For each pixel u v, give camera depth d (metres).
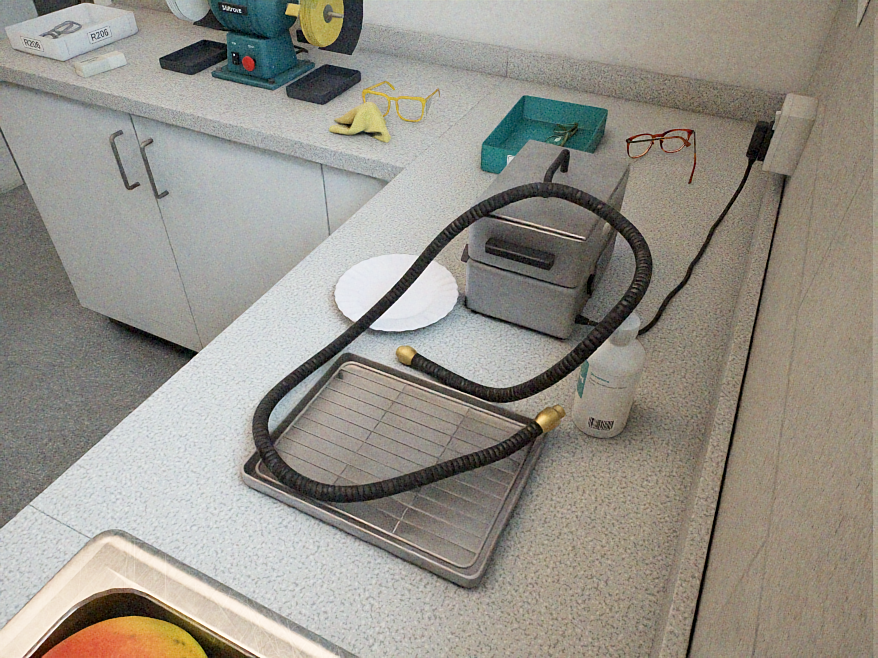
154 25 1.743
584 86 1.428
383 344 0.825
